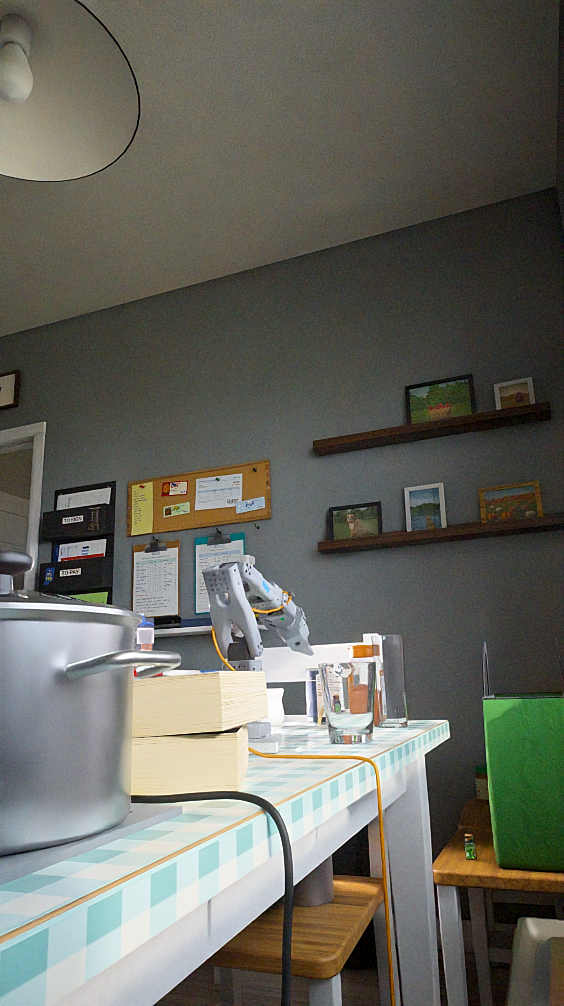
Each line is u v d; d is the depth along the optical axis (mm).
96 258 2858
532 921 985
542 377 2383
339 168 2403
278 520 2636
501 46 1958
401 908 1172
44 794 348
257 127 2213
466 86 2087
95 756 377
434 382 2472
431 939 1149
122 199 2517
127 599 2810
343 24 1875
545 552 2245
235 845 411
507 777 1356
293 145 2293
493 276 2539
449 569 2349
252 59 1971
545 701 1367
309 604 2509
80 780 365
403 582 2398
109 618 402
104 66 1010
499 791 1356
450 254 2626
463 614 2297
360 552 2483
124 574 2844
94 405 3120
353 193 2530
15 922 254
